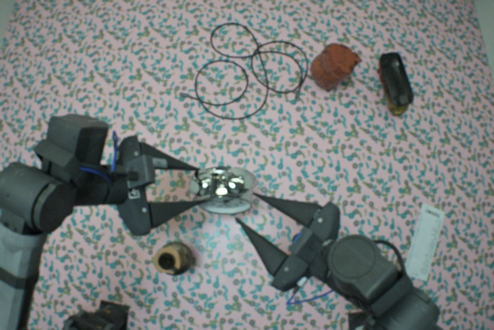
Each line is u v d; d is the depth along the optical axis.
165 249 0.585
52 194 0.285
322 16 0.894
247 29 0.874
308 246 0.378
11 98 0.837
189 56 0.861
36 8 0.902
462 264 0.754
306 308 0.735
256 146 0.811
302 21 0.888
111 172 0.349
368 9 0.904
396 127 0.827
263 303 0.737
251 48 0.867
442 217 0.779
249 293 0.741
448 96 0.850
